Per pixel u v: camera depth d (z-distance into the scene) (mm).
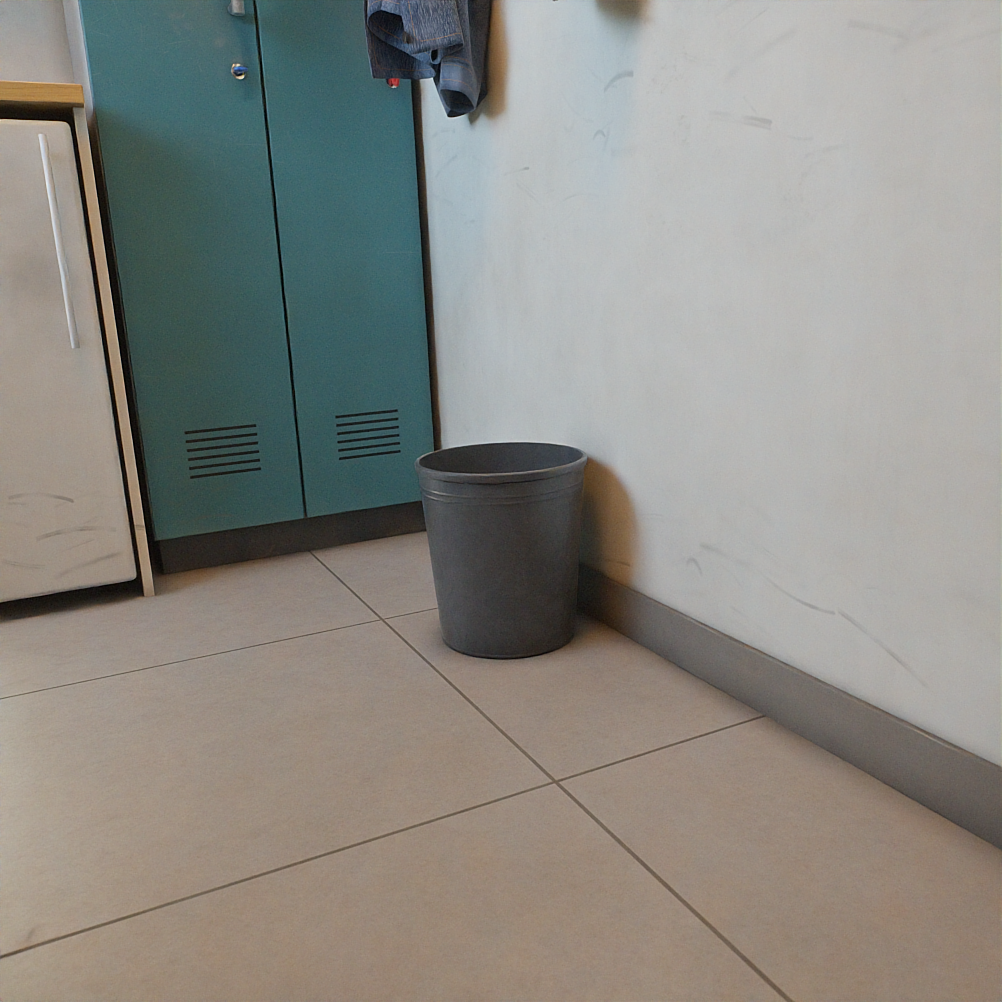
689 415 1204
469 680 1280
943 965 719
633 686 1238
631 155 1236
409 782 1021
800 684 1072
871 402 929
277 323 1802
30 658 1432
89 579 1638
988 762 861
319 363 1856
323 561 1883
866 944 745
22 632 1548
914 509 901
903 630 935
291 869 876
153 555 1984
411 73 1611
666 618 1304
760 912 788
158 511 1771
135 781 1050
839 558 1000
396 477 1982
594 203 1334
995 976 705
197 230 1702
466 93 1486
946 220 823
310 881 856
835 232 939
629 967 731
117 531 1643
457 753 1080
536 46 1416
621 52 1222
